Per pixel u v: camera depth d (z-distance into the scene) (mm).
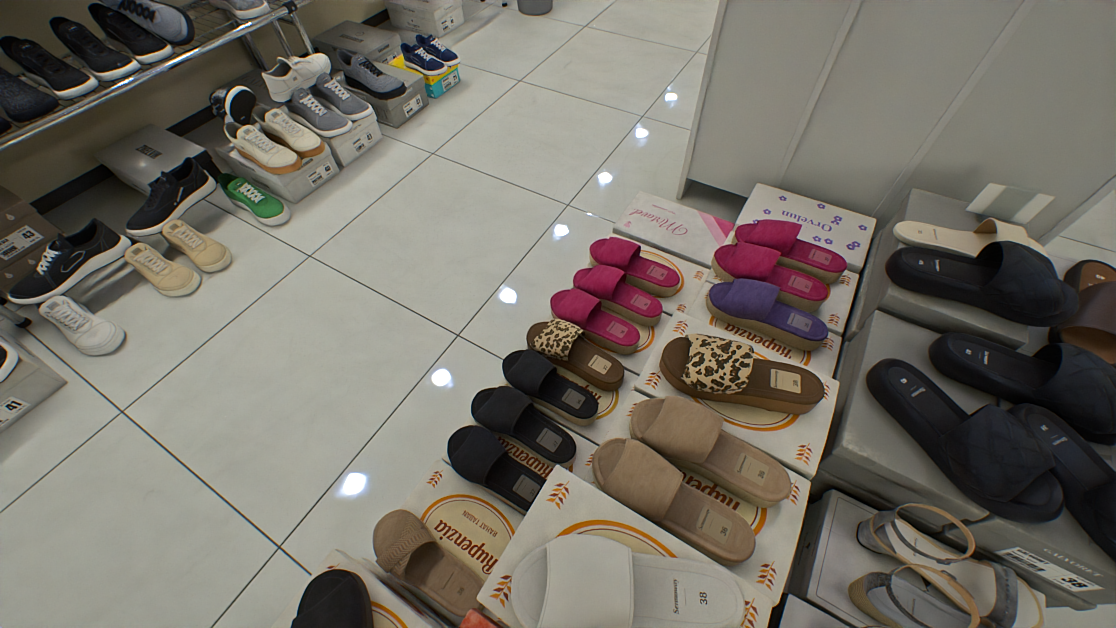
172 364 1222
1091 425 663
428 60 1863
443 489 907
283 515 989
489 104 1926
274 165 1465
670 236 1289
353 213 1552
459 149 1747
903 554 680
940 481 673
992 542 690
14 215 1253
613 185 1595
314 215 1552
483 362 1196
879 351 802
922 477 677
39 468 1068
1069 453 652
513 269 1383
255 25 1502
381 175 1668
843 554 726
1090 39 814
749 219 1167
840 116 1109
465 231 1484
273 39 1983
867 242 1108
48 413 1150
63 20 1342
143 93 1682
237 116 1504
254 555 945
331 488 1019
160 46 1351
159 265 1349
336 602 648
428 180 1643
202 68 1805
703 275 1207
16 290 1208
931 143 1047
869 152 1133
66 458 1081
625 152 1703
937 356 762
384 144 1781
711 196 1545
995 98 938
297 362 1214
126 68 1298
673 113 1843
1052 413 681
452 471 927
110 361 1234
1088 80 852
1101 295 789
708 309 1002
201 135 1856
